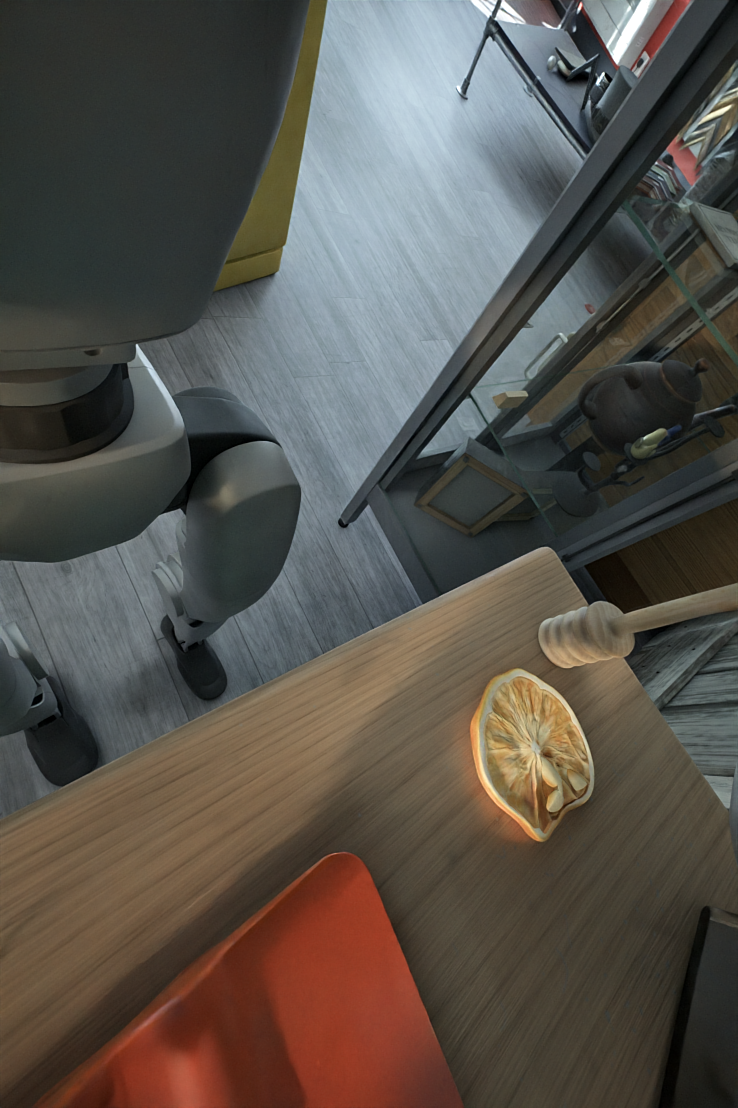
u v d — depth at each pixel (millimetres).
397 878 115
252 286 1412
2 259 121
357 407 1413
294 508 370
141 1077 81
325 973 95
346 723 124
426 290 1851
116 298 146
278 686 121
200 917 96
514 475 907
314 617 1060
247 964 90
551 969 124
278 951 93
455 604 159
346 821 115
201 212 138
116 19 98
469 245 2152
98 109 106
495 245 2269
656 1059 128
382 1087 93
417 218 2027
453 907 119
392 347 1612
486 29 2541
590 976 128
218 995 86
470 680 149
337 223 1743
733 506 1210
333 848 111
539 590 181
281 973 92
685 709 959
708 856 163
